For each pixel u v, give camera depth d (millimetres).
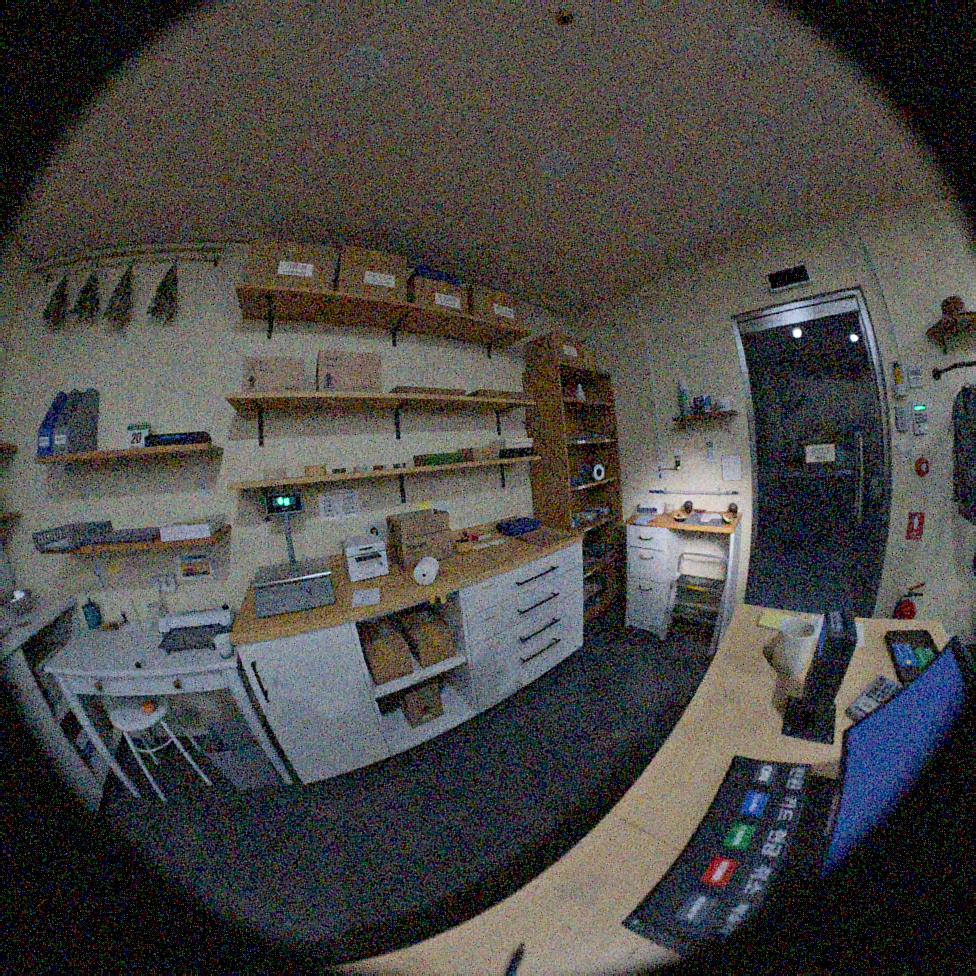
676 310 1815
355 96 527
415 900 267
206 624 766
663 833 148
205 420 1007
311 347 1326
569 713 1177
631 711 1097
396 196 1076
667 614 1667
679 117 590
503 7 263
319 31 238
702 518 1585
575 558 1610
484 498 1931
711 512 1698
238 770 549
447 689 1333
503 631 1276
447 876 377
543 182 1063
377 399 1317
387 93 547
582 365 2153
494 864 430
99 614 541
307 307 1176
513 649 1305
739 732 255
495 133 786
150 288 771
